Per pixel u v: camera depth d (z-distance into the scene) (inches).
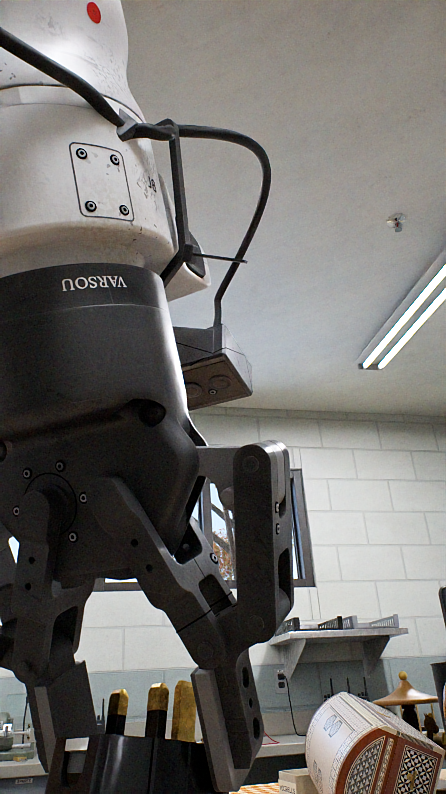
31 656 8.10
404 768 24.48
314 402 147.59
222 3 61.69
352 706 29.35
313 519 138.10
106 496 7.40
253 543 7.04
